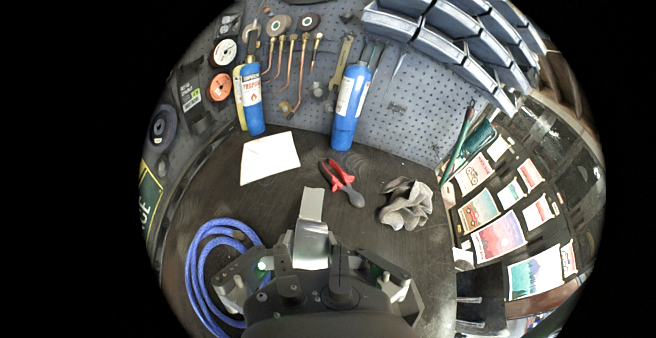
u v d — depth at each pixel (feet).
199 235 0.341
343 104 0.967
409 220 1.079
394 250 0.956
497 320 0.460
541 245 1.333
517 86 0.404
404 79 0.936
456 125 1.225
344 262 0.268
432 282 0.871
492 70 0.454
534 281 1.074
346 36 0.549
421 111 1.182
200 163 0.575
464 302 0.901
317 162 1.200
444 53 0.441
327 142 1.410
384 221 0.992
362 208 1.082
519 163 2.601
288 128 1.356
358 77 0.774
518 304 1.579
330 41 0.632
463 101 0.978
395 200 1.099
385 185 1.312
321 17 0.392
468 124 0.928
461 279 1.151
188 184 0.426
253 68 0.526
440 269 0.960
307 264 0.362
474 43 0.346
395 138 1.496
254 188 0.827
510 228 2.612
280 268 0.189
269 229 0.726
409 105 1.150
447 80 0.851
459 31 0.311
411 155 1.674
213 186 0.631
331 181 1.065
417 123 1.303
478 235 3.795
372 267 0.312
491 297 0.668
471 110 0.812
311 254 0.374
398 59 0.780
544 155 1.625
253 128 1.029
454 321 0.660
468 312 0.819
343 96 0.913
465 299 0.903
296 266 0.346
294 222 0.828
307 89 1.025
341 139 1.261
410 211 1.073
